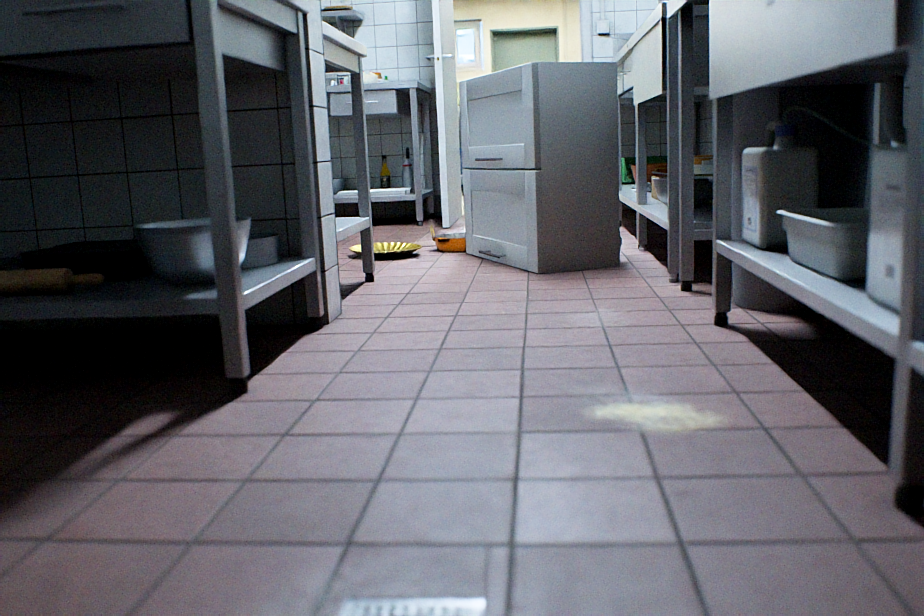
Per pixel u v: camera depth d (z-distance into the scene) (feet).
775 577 2.885
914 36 3.041
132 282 6.268
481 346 6.528
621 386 5.281
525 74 9.787
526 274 10.107
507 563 3.091
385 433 4.602
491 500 3.657
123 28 5.084
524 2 37.050
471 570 3.050
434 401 5.150
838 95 6.718
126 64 5.867
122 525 3.546
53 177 7.616
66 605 2.898
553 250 10.090
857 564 2.936
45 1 5.094
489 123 11.046
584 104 9.920
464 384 5.493
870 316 3.654
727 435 4.313
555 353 6.201
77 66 5.798
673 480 3.774
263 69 6.732
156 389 5.694
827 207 6.932
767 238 5.921
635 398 5.019
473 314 7.805
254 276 6.274
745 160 6.264
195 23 5.040
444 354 6.326
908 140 3.135
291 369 6.080
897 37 3.786
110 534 3.461
